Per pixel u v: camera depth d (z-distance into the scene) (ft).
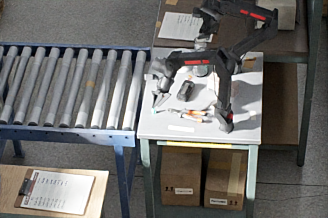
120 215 15.243
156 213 14.336
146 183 13.517
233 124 12.594
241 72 13.598
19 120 13.018
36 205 11.806
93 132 12.796
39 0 20.121
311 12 13.725
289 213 15.123
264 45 14.095
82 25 19.339
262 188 15.583
